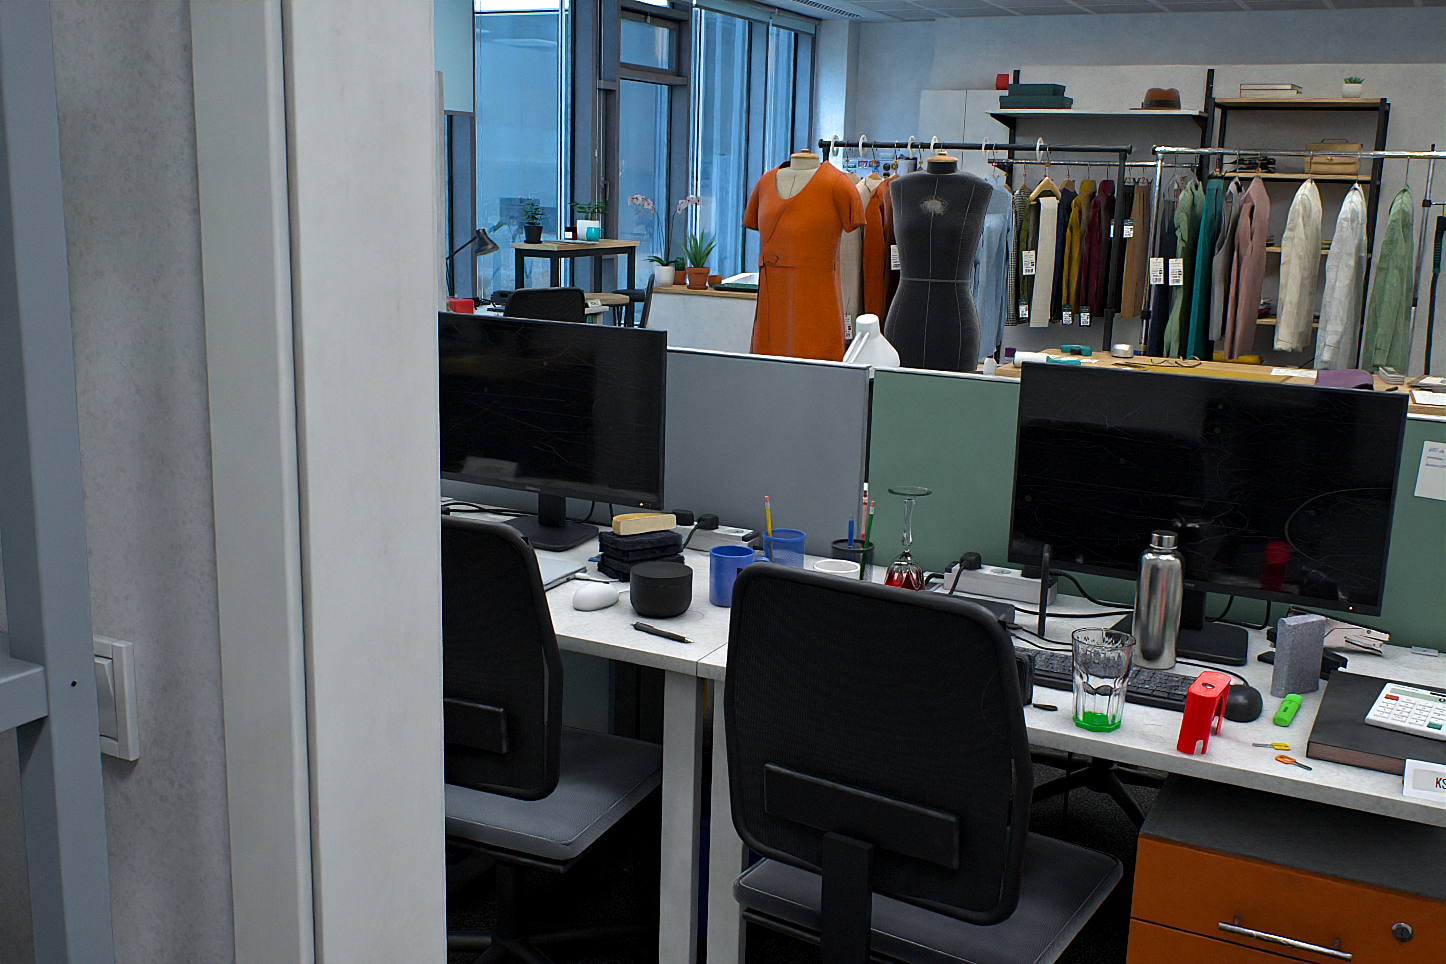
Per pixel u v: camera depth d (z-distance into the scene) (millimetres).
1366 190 6856
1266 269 7119
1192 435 2370
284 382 823
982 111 11921
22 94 694
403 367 907
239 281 822
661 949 2454
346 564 881
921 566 2842
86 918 789
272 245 806
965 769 1869
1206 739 1963
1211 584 2399
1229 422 2340
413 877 981
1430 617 2437
